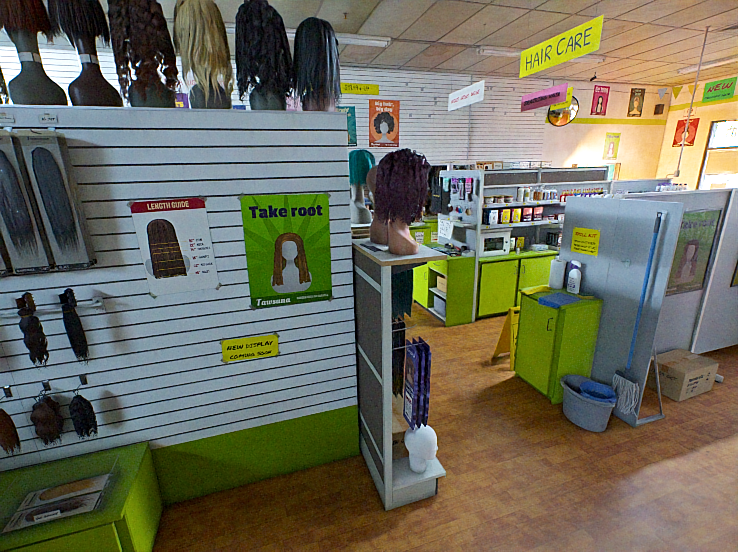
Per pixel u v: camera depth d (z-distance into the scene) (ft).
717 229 9.608
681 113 27.168
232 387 6.631
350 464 7.633
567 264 9.786
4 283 5.126
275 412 6.991
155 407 6.250
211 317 6.139
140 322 5.814
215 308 6.120
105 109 4.955
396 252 5.602
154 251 5.594
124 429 6.186
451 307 14.016
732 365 10.957
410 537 6.073
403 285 6.017
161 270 5.698
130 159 5.197
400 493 6.556
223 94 5.799
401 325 7.199
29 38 4.917
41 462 5.914
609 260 8.603
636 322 7.960
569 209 9.532
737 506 6.458
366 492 6.952
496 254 14.533
